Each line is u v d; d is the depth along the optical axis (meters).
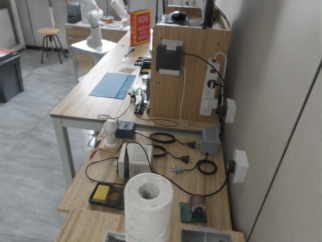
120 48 2.326
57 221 1.642
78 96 1.521
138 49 2.332
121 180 0.980
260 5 0.913
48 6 3.943
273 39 0.728
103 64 1.974
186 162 1.072
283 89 0.613
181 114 1.350
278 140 0.608
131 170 0.950
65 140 1.451
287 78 0.597
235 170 0.860
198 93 1.272
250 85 0.924
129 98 1.536
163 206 0.303
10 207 1.710
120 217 0.718
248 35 1.047
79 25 3.423
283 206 0.540
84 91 1.579
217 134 1.140
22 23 4.140
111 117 1.336
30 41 4.291
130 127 1.181
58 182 1.916
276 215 0.570
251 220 0.738
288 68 0.598
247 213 0.784
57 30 3.751
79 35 3.496
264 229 0.631
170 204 0.316
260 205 0.679
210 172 1.022
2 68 2.682
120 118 1.346
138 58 2.097
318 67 0.465
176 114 1.354
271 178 0.624
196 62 1.188
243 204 0.838
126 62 2.031
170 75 1.239
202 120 1.354
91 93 1.558
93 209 0.863
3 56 2.677
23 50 4.291
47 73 3.563
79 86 1.633
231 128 1.173
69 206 0.868
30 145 2.254
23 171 1.989
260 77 0.812
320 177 0.416
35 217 1.657
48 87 3.208
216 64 1.144
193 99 1.293
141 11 2.300
